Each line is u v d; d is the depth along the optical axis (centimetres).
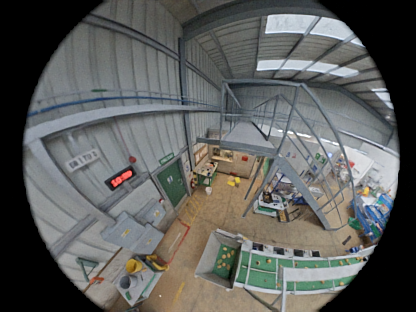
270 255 105.4
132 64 72.7
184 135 233.3
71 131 38.1
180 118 203.2
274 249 124.1
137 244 102.6
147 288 72.4
